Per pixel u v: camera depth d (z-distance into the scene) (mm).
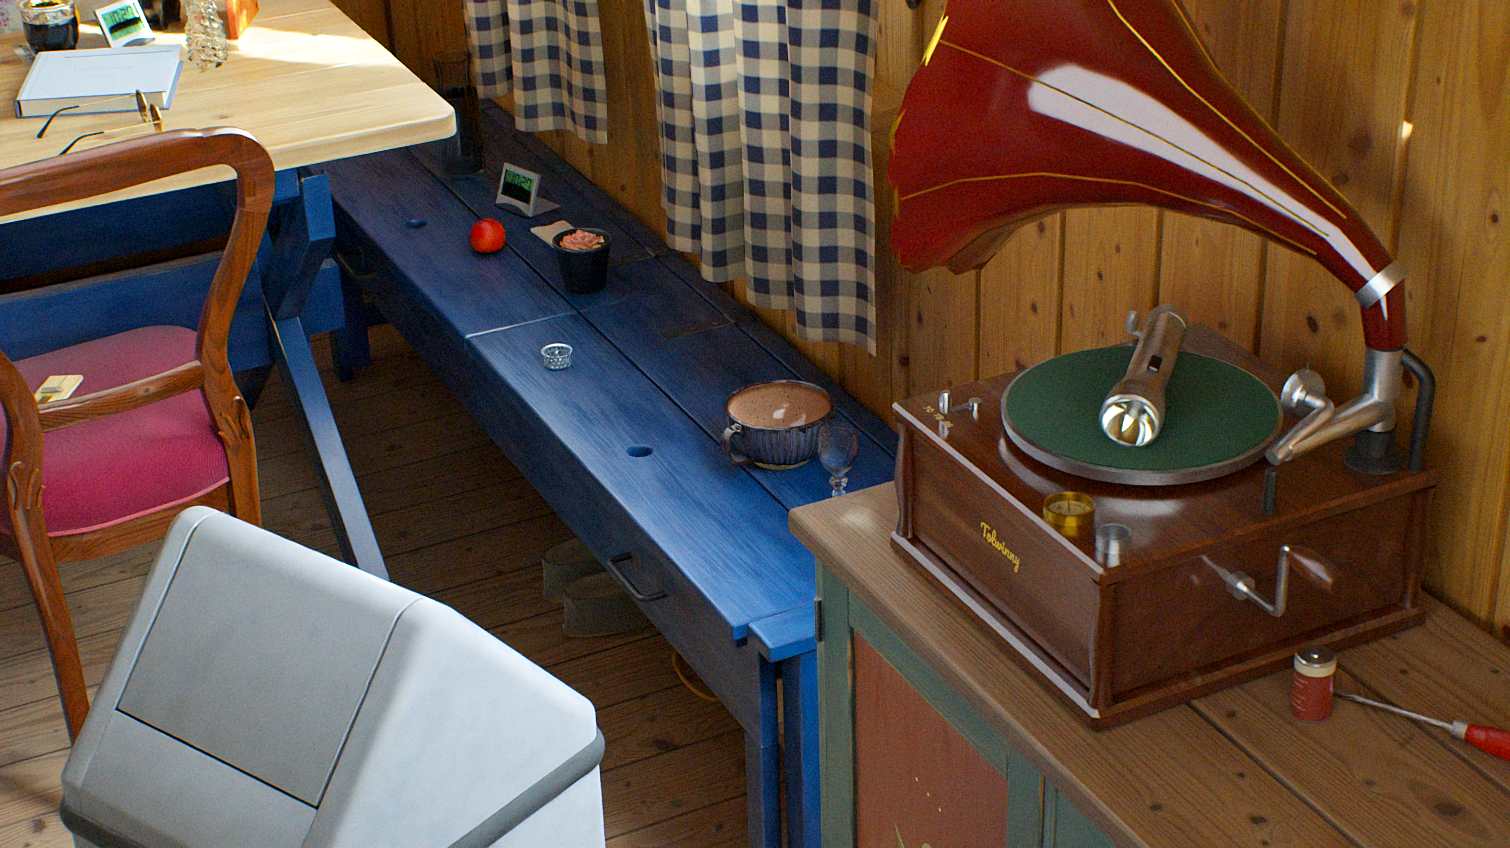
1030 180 2062
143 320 3656
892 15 2856
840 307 2981
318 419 3664
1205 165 2005
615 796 3184
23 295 3571
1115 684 2003
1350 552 2065
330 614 2041
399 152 4085
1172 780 1938
